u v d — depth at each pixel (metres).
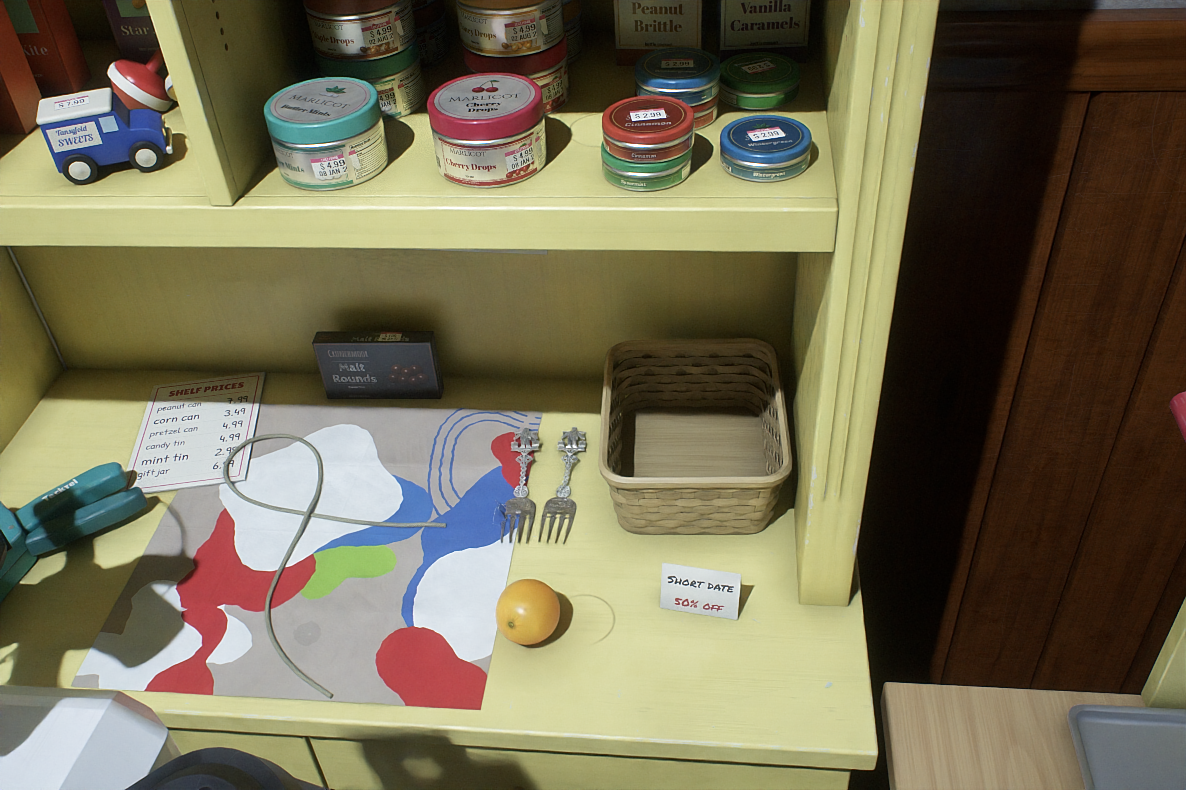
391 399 1.407
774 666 1.063
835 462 0.990
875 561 1.611
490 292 1.341
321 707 1.056
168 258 1.357
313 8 0.923
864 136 0.779
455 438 1.338
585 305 1.339
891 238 0.830
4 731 0.482
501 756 1.078
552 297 1.336
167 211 0.889
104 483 1.268
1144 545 1.533
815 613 1.109
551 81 0.957
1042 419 1.404
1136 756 0.986
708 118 0.935
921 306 1.312
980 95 1.135
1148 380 1.348
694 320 1.337
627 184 0.860
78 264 1.378
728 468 1.269
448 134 0.857
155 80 1.007
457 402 1.395
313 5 0.921
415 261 1.322
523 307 1.351
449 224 0.870
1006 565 1.586
